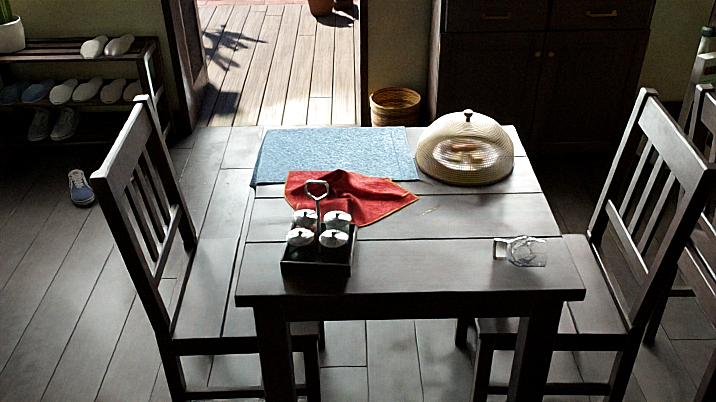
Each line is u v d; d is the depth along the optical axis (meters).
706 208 1.847
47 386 2.176
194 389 1.858
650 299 1.644
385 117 3.236
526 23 2.858
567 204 2.985
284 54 4.494
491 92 3.038
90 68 3.370
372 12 3.227
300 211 1.545
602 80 3.012
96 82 3.319
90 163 3.340
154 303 1.649
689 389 2.126
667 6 3.231
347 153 1.905
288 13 5.185
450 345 2.294
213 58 4.453
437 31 2.956
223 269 1.945
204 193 3.101
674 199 3.007
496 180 1.772
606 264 1.939
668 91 3.483
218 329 1.744
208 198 3.066
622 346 1.749
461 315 1.510
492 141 1.758
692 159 1.506
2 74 3.319
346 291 1.427
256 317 1.494
